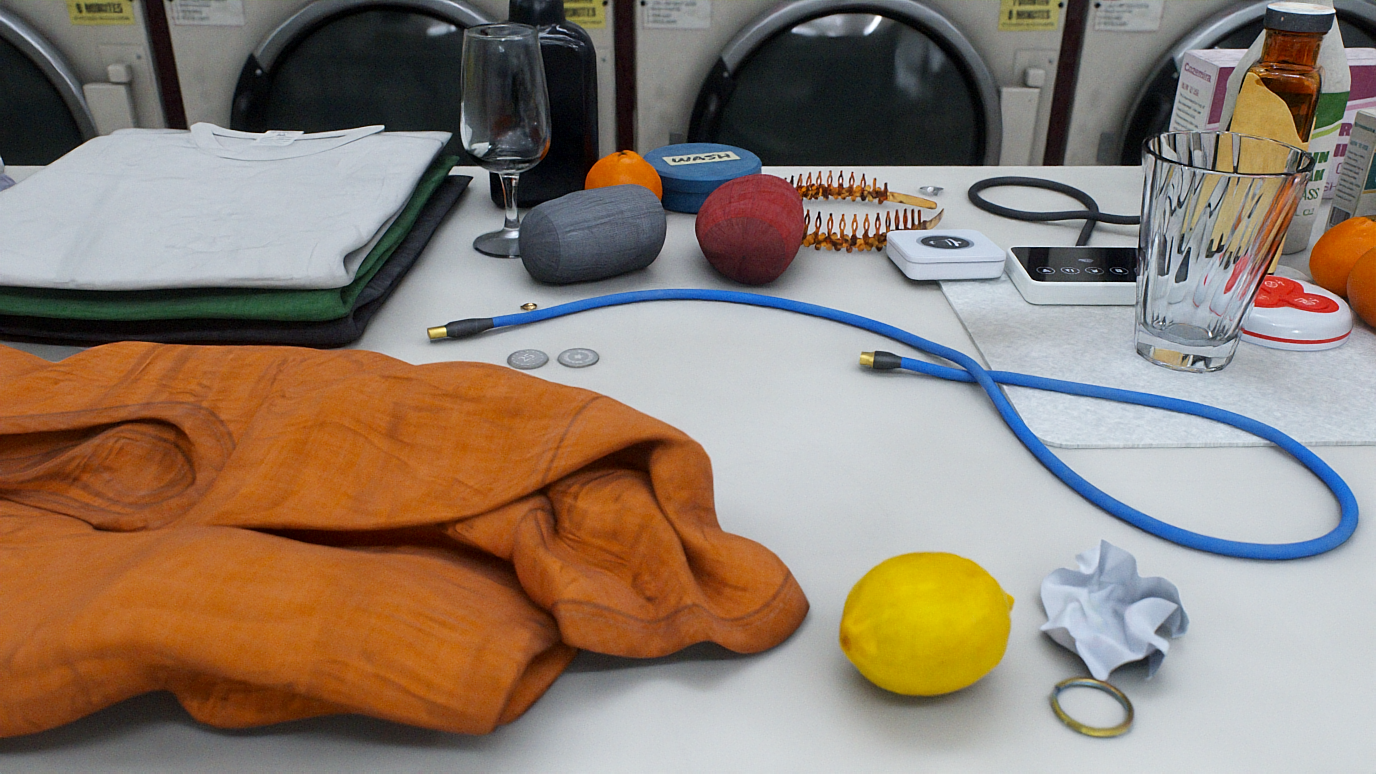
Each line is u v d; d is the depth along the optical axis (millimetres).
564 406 513
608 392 676
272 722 423
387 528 490
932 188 994
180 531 452
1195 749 435
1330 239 803
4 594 434
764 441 629
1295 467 613
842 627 443
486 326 738
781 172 1050
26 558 454
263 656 395
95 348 605
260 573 417
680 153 985
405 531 510
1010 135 2342
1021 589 518
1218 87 948
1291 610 508
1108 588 501
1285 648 486
